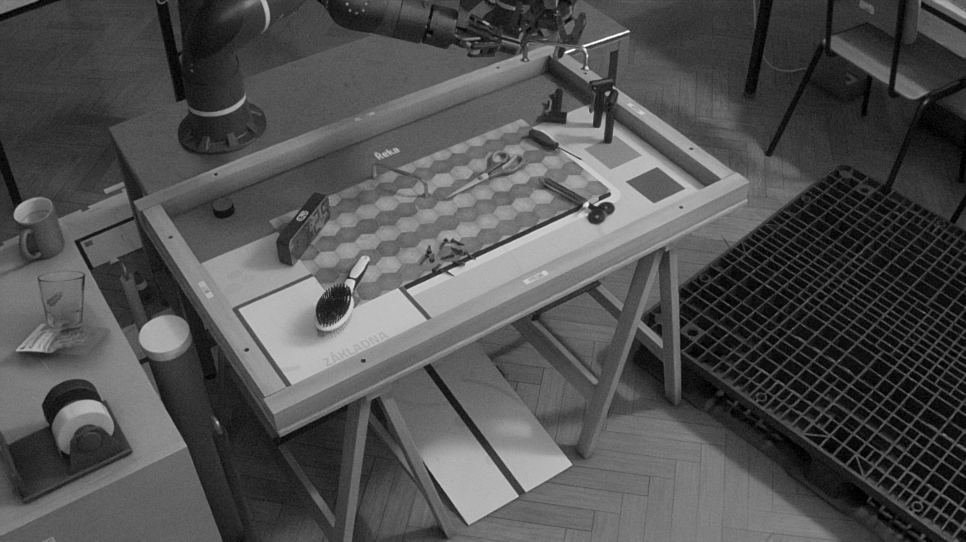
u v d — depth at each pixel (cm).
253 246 196.1
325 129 217.1
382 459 241.8
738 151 331.8
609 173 212.8
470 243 196.5
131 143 225.6
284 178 211.4
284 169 213.7
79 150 333.7
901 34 262.4
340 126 217.8
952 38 394.0
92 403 145.7
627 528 227.6
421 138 221.6
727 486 235.6
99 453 147.9
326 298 179.2
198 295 180.1
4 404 158.1
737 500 232.7
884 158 330.7
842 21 400.1
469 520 228.6
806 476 234.8
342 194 207.5
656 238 195.9
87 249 295.9
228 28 199.8
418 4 173.6
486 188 208.8
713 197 200.4
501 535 226.5
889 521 225.3
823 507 230.6
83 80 366.7
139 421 156.2
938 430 246.5
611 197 207.0
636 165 214.8
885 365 244.0
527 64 237.3
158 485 154.2
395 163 215.2
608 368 225.8
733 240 299.3
